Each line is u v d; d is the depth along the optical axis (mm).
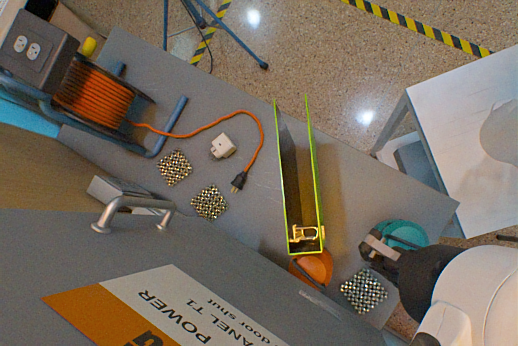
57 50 607
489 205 783
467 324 177
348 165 831
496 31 1508
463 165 799
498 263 182
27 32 622
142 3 1942
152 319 187
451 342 181
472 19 1533
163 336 177
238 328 235
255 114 893
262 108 889
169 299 220
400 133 1581
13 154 682
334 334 343
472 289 183
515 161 756
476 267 191
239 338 221
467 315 180
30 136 900
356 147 1625
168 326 189
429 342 194
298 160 860
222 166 907
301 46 1712
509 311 158
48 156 811
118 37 1004
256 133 890
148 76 974
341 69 1660
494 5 1515
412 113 857
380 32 1625
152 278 235
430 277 231
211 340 200
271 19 1757
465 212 794
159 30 1908
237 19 1801
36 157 749
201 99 931
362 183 821
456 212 798
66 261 196
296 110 1702
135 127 975
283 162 581
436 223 778
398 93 1592
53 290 164
